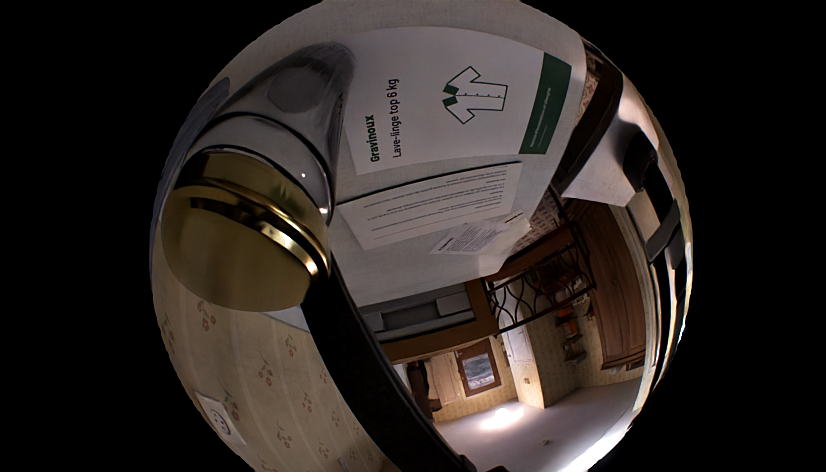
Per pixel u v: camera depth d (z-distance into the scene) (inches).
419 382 98.08
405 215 11.05
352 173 8.14
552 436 56.90
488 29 3.24
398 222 11.37
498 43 3.79
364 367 2.42
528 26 2.41
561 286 100.60
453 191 10.34
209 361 5.36
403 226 11.73
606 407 45.46
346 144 6.88
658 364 4.37
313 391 16.55
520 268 92.21
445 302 24.87
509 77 5.21
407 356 22.11
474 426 123.45
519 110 6.64
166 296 2.56
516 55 4.20
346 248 12.63
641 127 5.18
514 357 152.20
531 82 5.32
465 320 24.12
